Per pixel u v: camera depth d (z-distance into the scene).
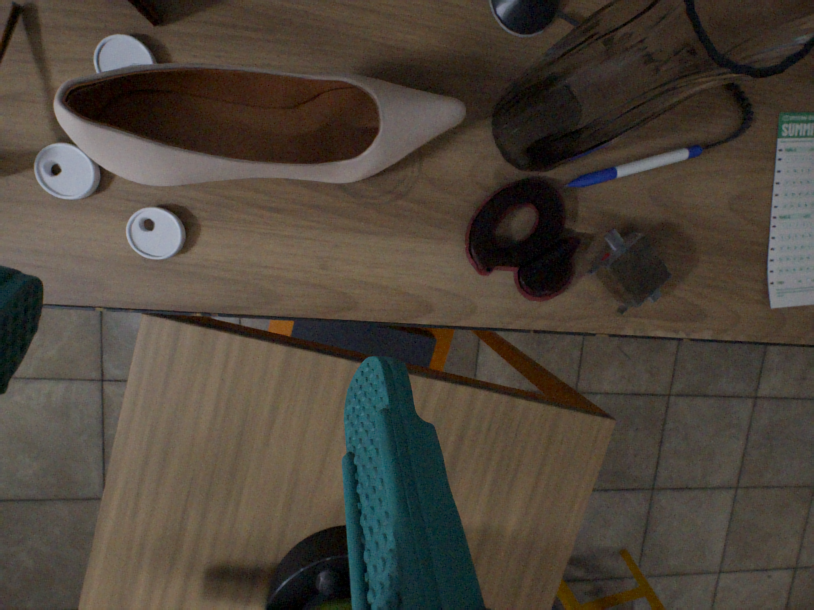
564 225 0.366
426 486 0.097
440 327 0.361
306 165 0.262
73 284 0.311
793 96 0.383
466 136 0.341
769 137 0.385
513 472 0.484
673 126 0.368
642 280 0.353
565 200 0.363
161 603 0.439
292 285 0.336
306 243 0.333
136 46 0.289
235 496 0.435
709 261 0.395
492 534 0.491
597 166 0.363
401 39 0.322
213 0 0.298
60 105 0.167
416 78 0.328
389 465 0.098
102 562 0.423
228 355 0.412
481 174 0.348
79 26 0.288
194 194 0.315
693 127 0.372
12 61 0.284
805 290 0.411
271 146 0.273
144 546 0.427
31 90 0.289
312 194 0.328
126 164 0.202
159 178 0.215
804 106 0.386
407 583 0.080
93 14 0.288
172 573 0.436
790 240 0.404
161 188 0.311
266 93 0.268
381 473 0.105
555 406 0.480
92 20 0.288
